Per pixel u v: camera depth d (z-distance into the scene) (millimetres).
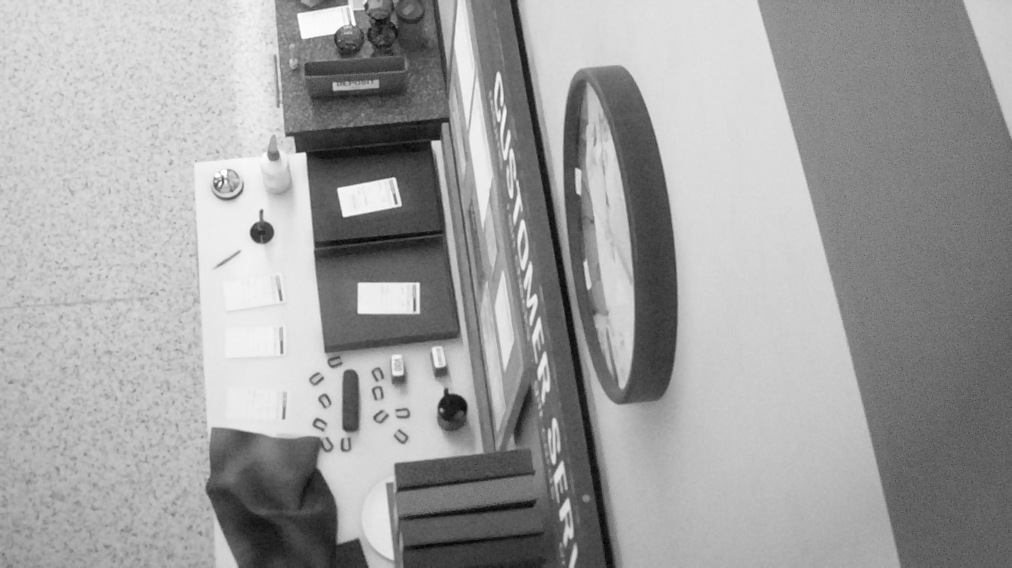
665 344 1437
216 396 3272
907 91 804
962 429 750
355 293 3413
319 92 3702
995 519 710
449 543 2344
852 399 933
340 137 3735
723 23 1184
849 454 943
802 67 986
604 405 1871
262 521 3109
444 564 2303
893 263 842
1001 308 697
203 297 3406
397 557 2584
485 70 2466
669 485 1511
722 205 1231
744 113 1145
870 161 870
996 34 691
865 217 884
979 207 718
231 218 3520
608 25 1654
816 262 993
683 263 1386
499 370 2763
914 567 824
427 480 2382
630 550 1756
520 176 2139
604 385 1625
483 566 2301
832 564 986
